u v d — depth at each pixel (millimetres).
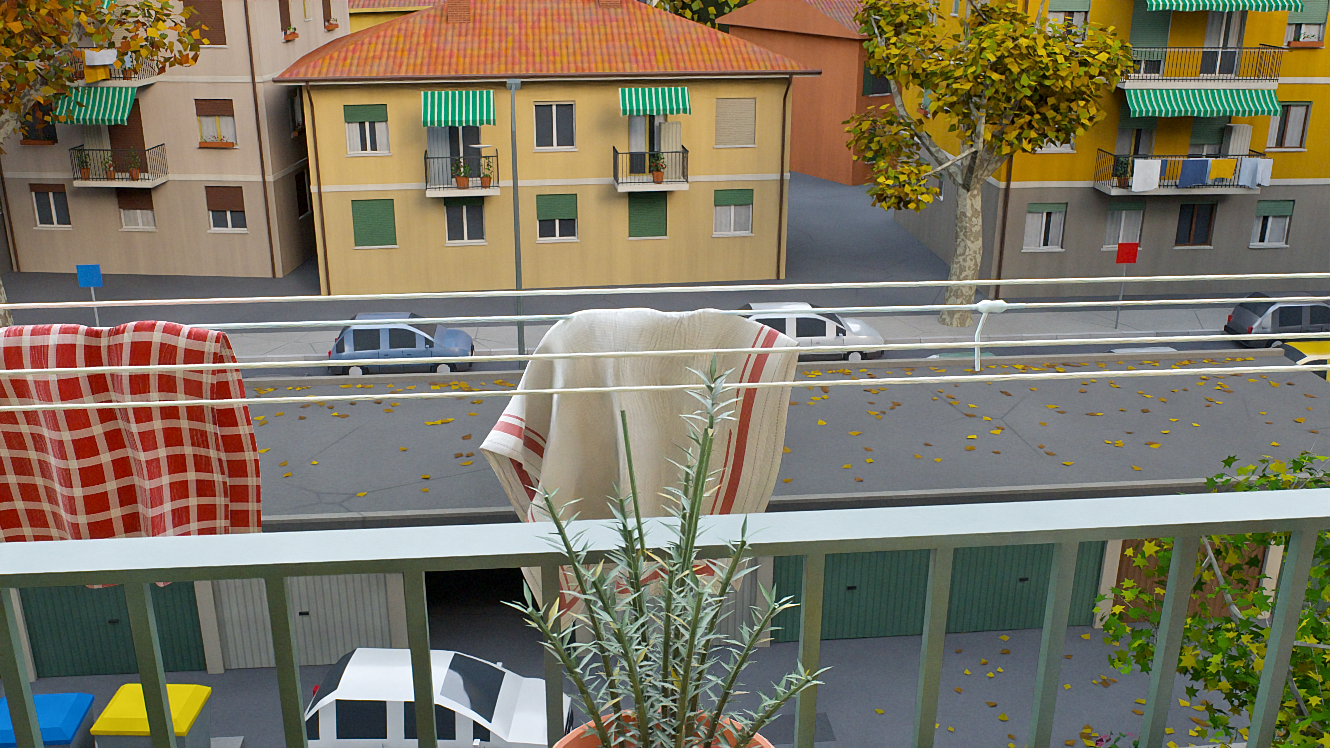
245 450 1274
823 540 943
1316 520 982
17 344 1184
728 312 1254
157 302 1282
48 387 1185
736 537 946
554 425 1240
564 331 1238
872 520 974
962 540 955
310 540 938
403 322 1223
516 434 1229
